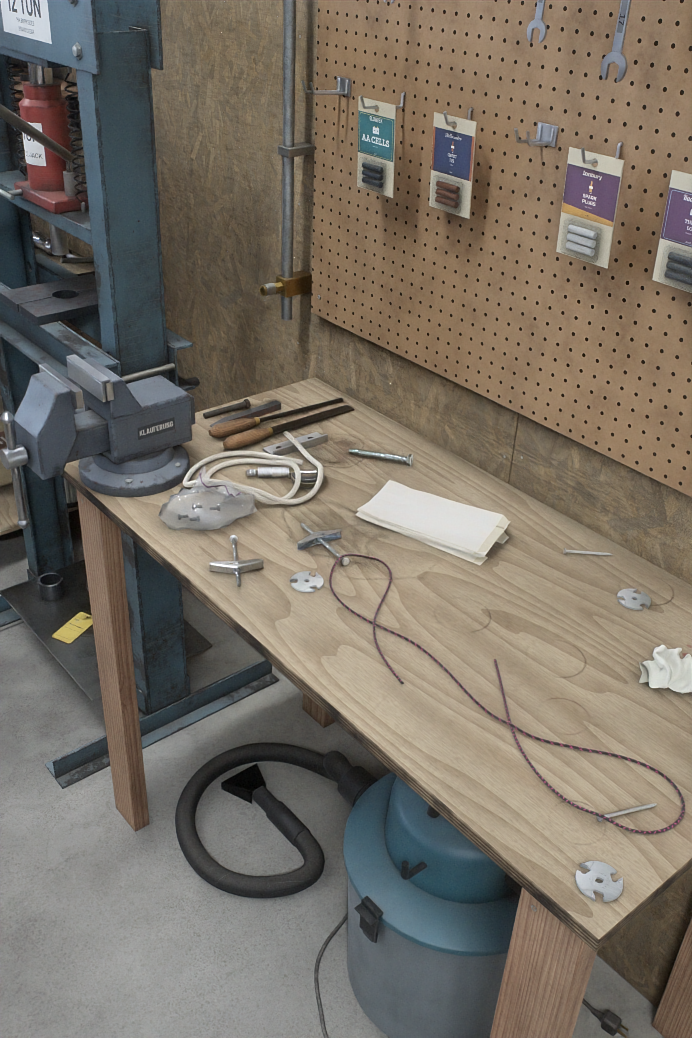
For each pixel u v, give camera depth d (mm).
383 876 1584
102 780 2293
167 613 2291
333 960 1926
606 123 1329
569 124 1374
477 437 1753
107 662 1948
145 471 1653
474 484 1722
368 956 1651
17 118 1649
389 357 1872
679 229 1258
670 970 1800
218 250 2216
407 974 1586
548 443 1626
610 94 1310
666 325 1356
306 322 2043
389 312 1797
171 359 1977
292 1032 1799
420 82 1563
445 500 1619
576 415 1532
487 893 1533
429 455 1805
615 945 1901
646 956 1840
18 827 2168
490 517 1577
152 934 1958
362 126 1614
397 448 1824
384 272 1773
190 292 2371
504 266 1549
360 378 1962
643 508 1515
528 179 1460
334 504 1648
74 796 2249
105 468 1655
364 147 1628
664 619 1414
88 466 1674
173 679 2401
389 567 1499
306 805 2253
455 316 1669
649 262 1345
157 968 1897
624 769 1164
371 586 1456
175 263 2383
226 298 2254
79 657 2466
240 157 2040
